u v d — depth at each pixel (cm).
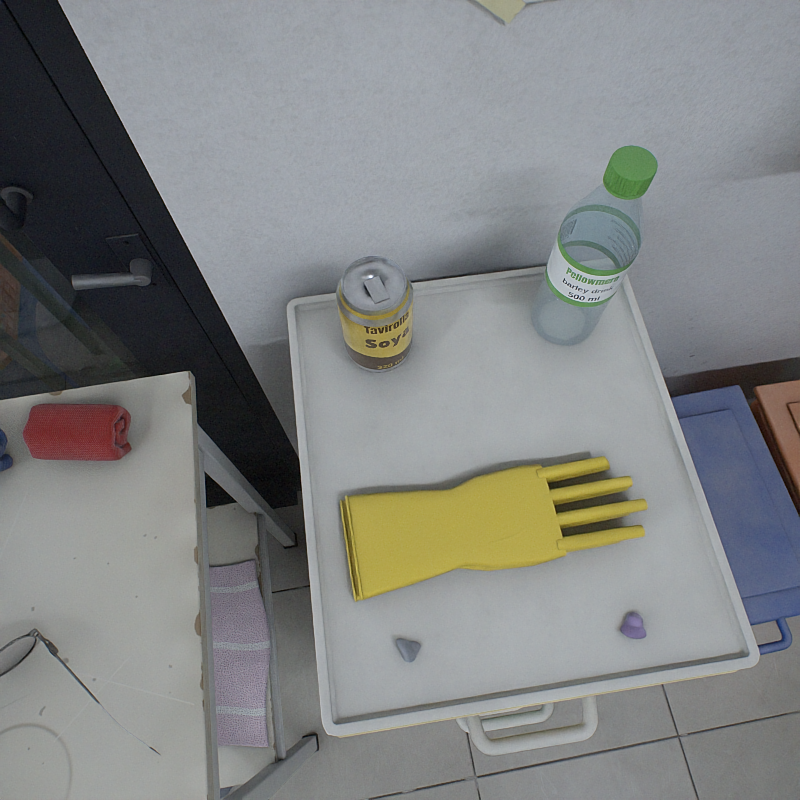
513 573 52.6
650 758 116.0
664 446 57.1
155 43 39.1
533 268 64.0
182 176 49.4
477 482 53.6
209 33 39.2
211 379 89.0
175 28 38.5
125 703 50.2
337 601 51.8
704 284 81.7
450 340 61.6
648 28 44.4
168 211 56.1
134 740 49.2
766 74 50.3
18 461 58.5
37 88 44.0
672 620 51.0
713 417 90.9
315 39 40.8
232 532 99.5
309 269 63.6
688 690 120.6
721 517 85.0
